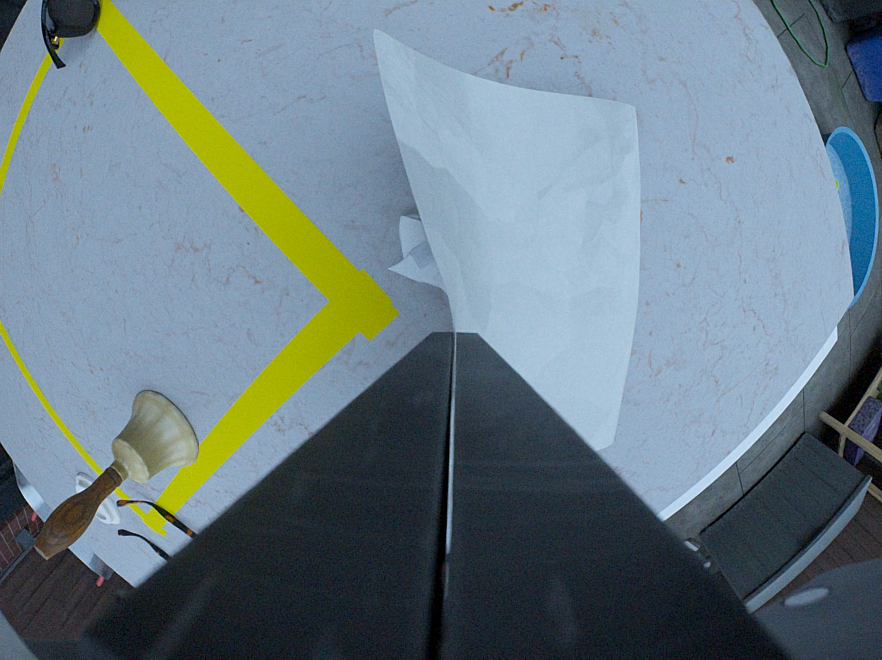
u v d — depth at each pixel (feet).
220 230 0.575
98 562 2.294
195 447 0.727
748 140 0.516
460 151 0.386
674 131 0.525
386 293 0.625
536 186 0.479
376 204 0.575
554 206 0.492
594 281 0.525
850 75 1.811
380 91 0.509
